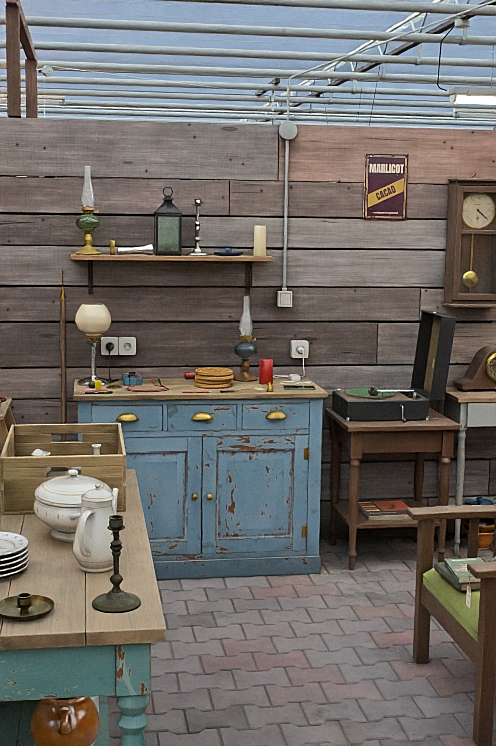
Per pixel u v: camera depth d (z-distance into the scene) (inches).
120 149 190.54
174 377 198.39
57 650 85.94
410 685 144.33
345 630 163.37
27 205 189.39
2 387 193.63
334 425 201.16
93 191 190.84
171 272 195.30
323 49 311.17
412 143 198.74
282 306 197.66
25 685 85.96
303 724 132.80
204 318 197.62
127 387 184.63
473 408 194.99
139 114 411.36
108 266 193.32
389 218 200.00
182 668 148.73
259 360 200.45
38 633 84.18
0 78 309.46
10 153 187.65
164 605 172.61
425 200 200.87
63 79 312.25
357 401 189.30
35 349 193.51
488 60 266.18
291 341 200.10
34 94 249.24
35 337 193.18
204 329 197.88
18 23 185.09
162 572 184.37
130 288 194.61
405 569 192.02
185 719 133.96
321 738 129.28
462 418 195.60
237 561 186.23
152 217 193.29
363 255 200.63
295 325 200.52
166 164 192.23
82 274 192.80
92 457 117.63
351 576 188.61
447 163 200.38
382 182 198.74
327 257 199.59
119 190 191.54
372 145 197.60
